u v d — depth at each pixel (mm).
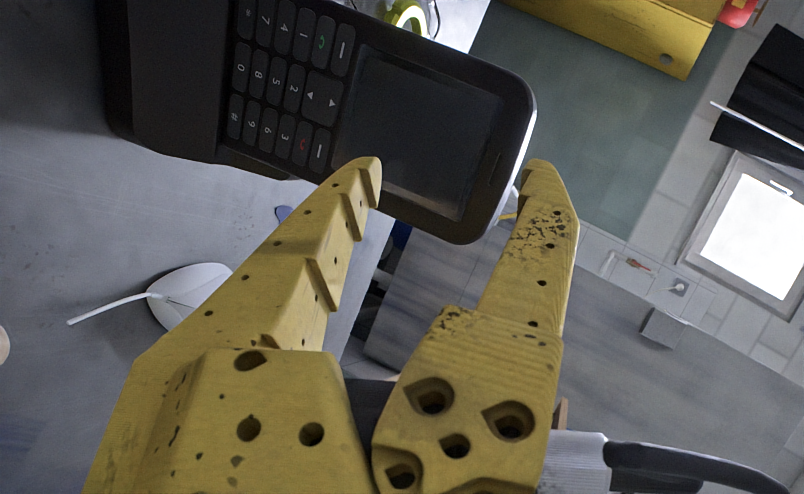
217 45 162
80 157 167
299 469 53
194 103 170
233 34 163
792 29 1869
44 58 145
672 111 2045
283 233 90
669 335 1251
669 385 1340
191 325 78
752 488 65
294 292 83
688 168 2095
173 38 155
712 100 1999
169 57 158
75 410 220
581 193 2221
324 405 57
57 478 227
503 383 58
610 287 1306
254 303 81
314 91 165
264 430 55
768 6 1865
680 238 2184
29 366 187
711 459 61
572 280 1322
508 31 2087
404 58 153
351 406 65
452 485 53
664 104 2044
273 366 60
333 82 162
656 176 2134
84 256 188
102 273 200
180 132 174
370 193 107
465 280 1379
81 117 161
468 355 61
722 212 2131
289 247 88
